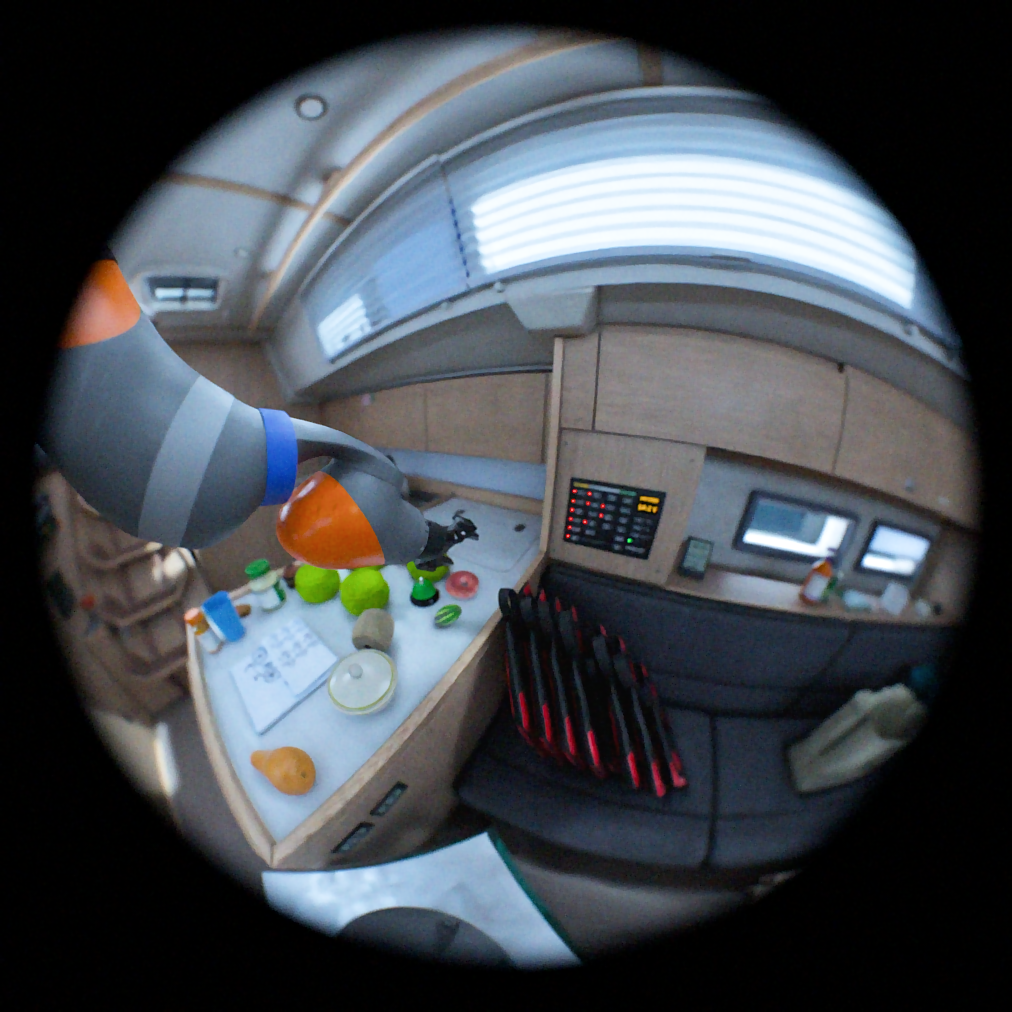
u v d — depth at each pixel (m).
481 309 0.501
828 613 0.329
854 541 0.438
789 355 0.292
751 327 0.300
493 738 0.509
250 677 0.226
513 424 0.874
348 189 0.251
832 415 0.252
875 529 0.348
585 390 0.527
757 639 0.413
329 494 0.209
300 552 0.187
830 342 0.193
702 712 0.495
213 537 0.100
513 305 0.441
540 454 0.860
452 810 0.429
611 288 0.361
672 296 0.326
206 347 0.673
